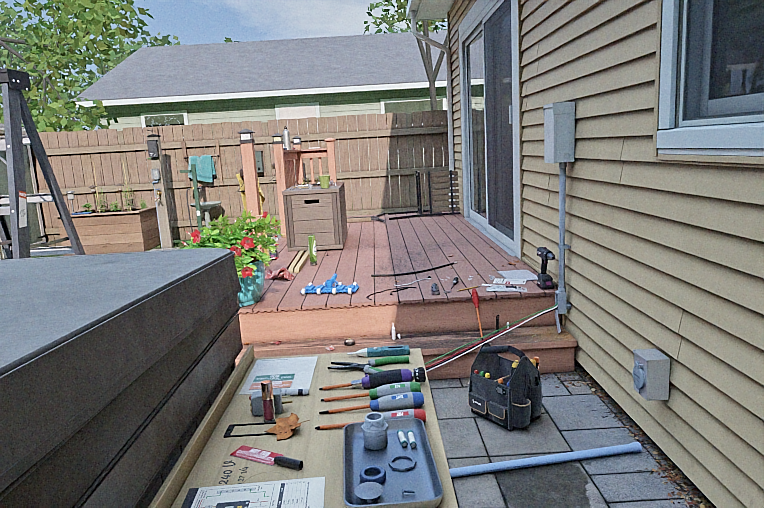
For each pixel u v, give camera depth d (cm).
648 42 216.3
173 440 91.8
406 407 109.2
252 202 446.8
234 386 121.8
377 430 94.1
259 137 856.3
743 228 165.8
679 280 205.0
